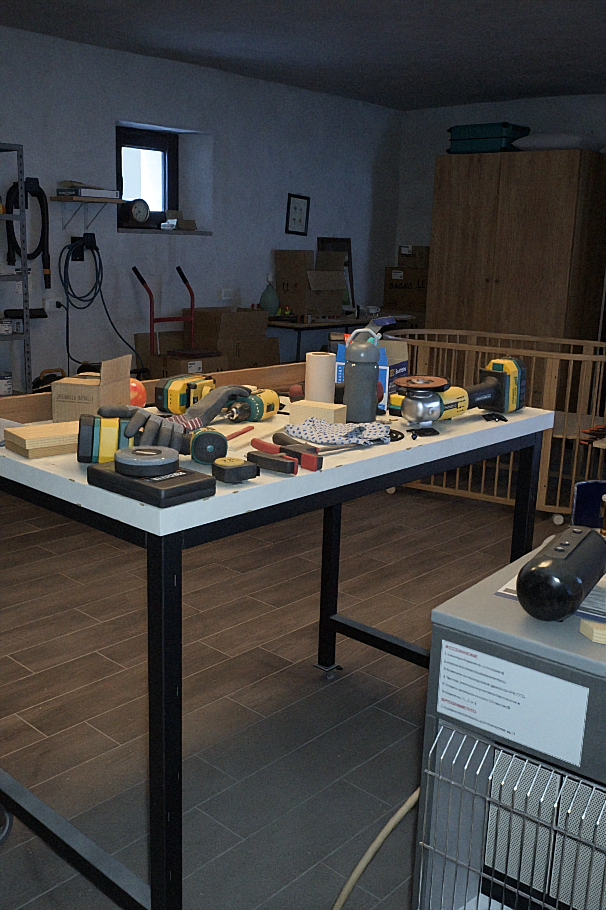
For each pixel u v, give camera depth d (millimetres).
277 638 3116
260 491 1458
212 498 1380
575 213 6197
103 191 5336
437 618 1213
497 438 2005
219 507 1395
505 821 1290
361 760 2399
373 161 7511
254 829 2104
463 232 6801
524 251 6473
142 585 3547
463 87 6558
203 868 1968
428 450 1805
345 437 1807
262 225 6699
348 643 3094
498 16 4418
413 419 1921
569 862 1235
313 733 2523
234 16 4567
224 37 5063
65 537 4076
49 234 5407
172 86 5872
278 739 2487
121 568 3721
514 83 6289
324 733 2524
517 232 6485
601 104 6522
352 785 2286
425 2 4199
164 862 1473
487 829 1319
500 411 2114
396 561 3906
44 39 5151
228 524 1439
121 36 5124
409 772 2350
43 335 5503
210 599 3432
